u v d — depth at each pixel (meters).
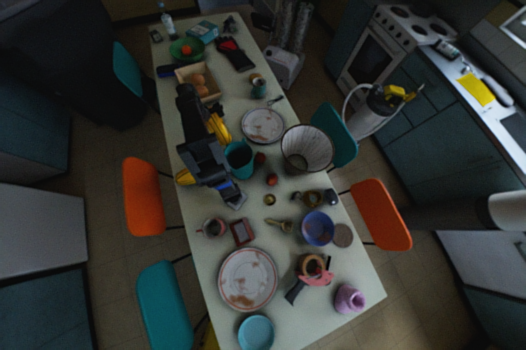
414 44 1.095
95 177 1.392
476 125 0.922
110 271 1.165
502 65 1.003
